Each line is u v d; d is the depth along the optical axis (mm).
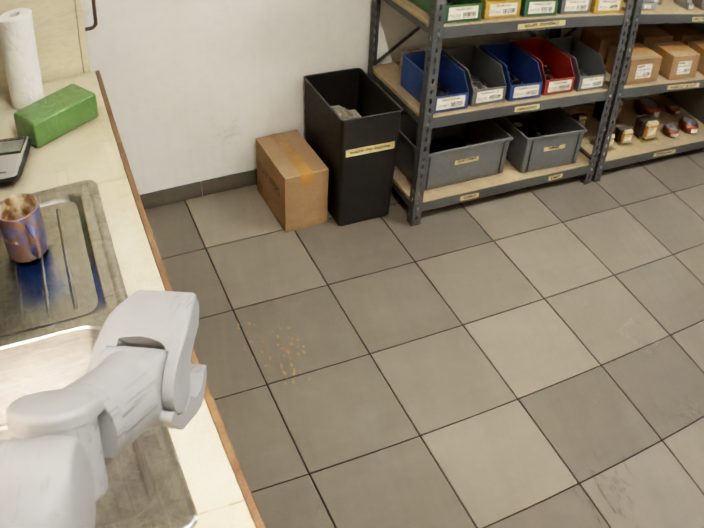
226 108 2643
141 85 2440
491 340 2307
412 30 2749
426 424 2048
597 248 2687
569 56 2660
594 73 2754
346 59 2718
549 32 2994
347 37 2657
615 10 2486
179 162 2706
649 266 2619
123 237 1215
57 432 433
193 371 681
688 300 2480
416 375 2187
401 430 2030
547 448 1987
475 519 1811
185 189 2787
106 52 2304
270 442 1983
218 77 2548
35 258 1160
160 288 1123
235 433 2000
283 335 2294
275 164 2593
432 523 1801
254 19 2458
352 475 1910
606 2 2444
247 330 2304
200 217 2738
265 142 2705
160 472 867
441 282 2509
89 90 1626
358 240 2666
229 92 2606
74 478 377
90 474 411
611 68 2826
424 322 2359
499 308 2420
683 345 2304
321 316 2364
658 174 3124
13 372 1039
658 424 2048
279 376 2166
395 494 1868
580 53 2796
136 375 555
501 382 2174
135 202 1293
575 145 2883
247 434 2000
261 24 2482
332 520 1804
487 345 2290
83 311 1082
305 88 2674
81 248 1195
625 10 2485
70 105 1449
